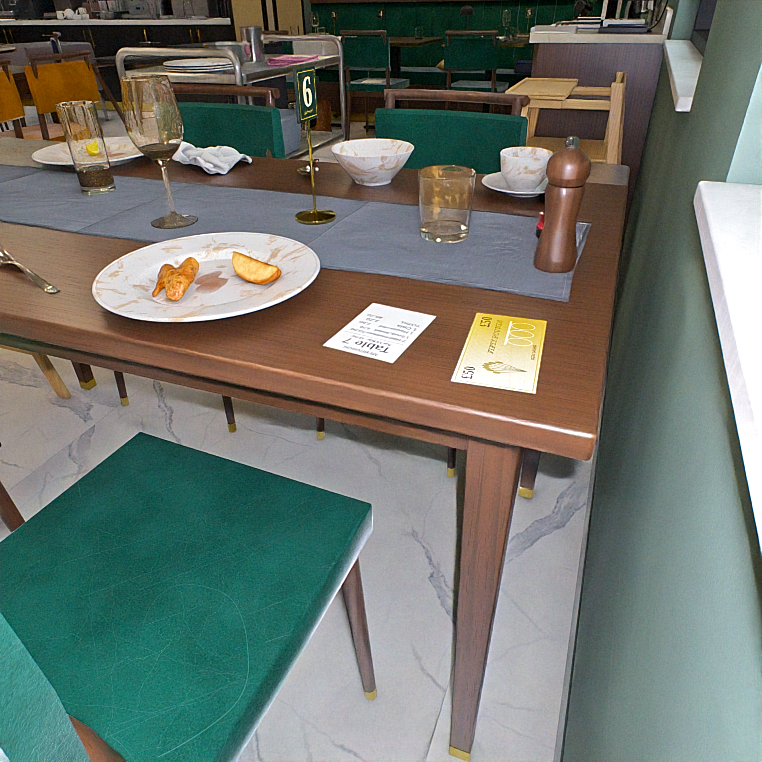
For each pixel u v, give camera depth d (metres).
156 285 0.702
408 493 1.475
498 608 1.194
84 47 5.803
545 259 0.742
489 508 0.631
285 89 3.545
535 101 2.055
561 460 1.572
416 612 1.189
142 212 0.991
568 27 2.444
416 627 1.161
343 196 1.058
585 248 0.823
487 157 1.498
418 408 0.524
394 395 0.528
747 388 0.232
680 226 0.713
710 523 0.323
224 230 0.907
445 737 0.988
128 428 1.718
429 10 5.610
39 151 1.308
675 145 0.999
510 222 0.918
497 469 0.597
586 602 0.967
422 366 0.566
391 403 0.533
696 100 0.813
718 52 0.681
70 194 1.092
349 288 0.721
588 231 0.882
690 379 0.461
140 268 0.737
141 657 0.613
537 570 1.272
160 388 1.893
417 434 0.633
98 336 0.634
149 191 1.101
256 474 0.848
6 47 4.921
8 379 1.952
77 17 6.349
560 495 1.462
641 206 1.709
